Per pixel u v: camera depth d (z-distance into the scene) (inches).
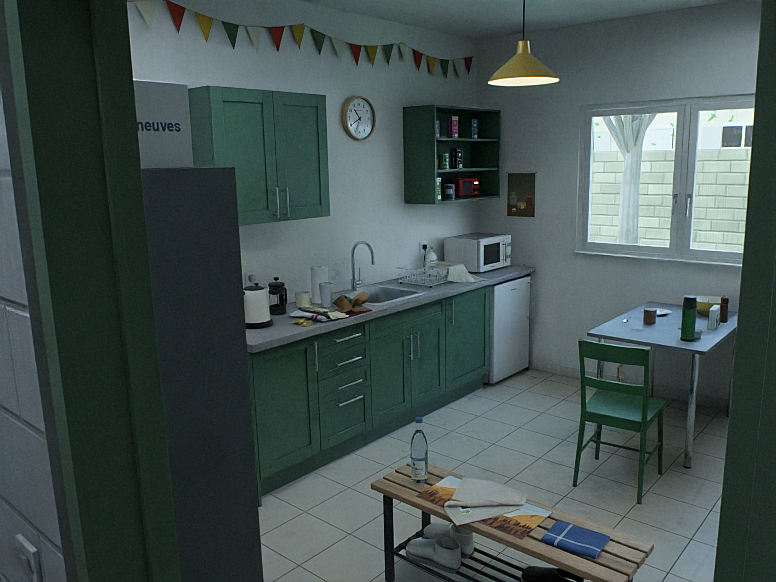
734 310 175.99
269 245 158.80
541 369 218.51
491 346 200.93
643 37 180.13
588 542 89.72
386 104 185.09
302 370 141.08
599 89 190.74
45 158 33.53
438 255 212.01
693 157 177.40
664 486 140.26
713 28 168.17
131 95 36.66
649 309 165.09
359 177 180.05
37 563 43.32
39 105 33.01
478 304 191.92
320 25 163.24
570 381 207.99
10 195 36.13
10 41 32.86
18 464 43.03
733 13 164.54
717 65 169.01
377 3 161.76
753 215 17.35
